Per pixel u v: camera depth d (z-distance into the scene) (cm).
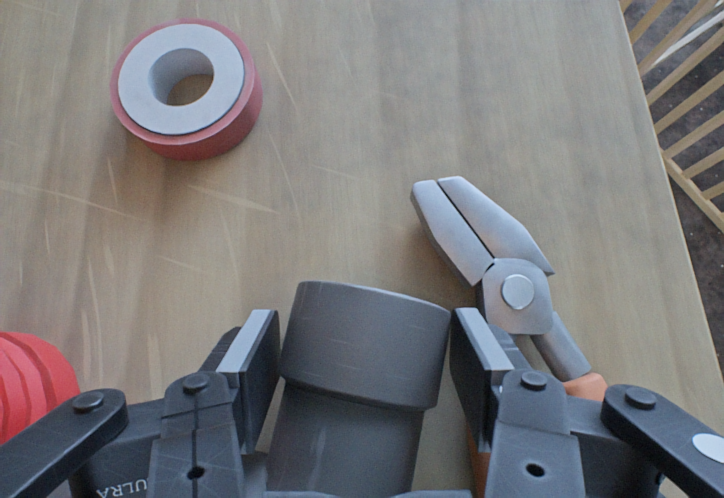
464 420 14.6
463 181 15.2
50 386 13.8
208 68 17.4
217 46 16.4
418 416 11.5
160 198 16.6
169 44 16.4
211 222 16.3
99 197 16.6
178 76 17.7
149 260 16.0
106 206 16.5
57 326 15.4
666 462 6.8
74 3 18.9
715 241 102.3
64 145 17.2
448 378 14.9
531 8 18.6
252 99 16.3
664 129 109.6
